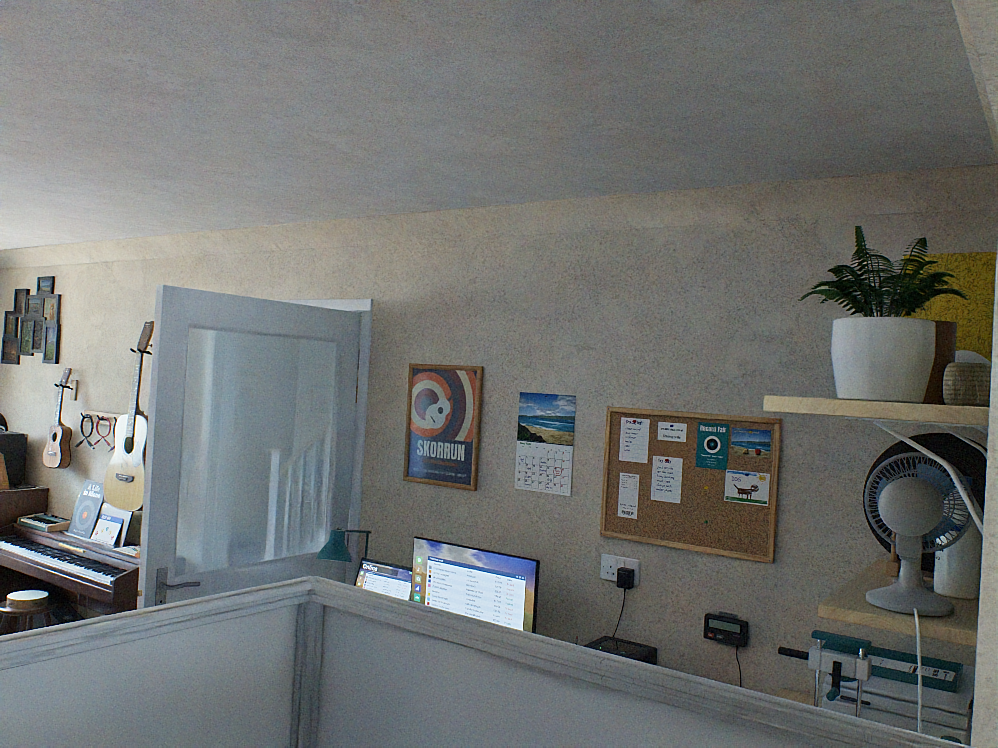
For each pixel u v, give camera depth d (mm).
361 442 3598
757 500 2641
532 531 3115
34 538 4664
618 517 2909
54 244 4923
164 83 1985
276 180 2945
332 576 3566
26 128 2439
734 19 1477
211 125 2313
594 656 1057
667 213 2835
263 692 1314
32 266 5259
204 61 1827
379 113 2127
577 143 2292
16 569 4439
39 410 5139
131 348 4341
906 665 2224
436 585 3055
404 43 1670
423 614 1210
